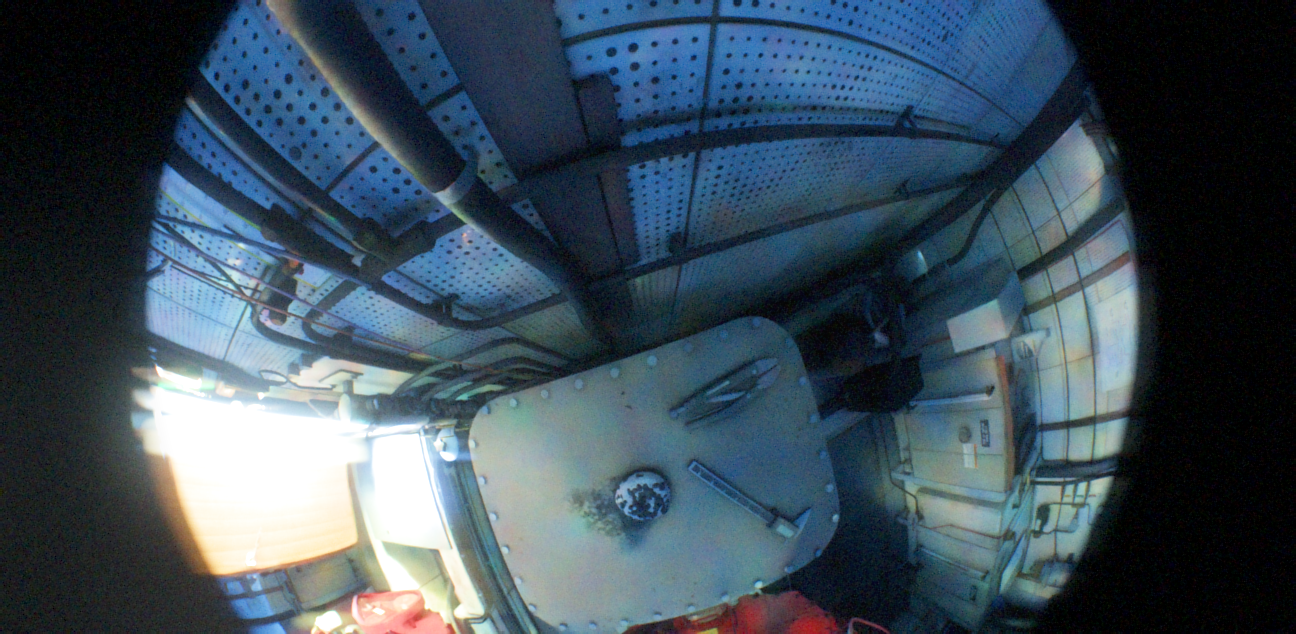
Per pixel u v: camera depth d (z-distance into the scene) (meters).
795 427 0.402
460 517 1.020
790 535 0.337
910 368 0.585
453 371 0.473
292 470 0.426
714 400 0.413
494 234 0.170
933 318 0.809
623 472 0.401
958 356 0.677
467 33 0.073
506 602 0.933
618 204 0.238
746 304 0.912
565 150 0.164
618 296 0.437
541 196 0.194
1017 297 0.295
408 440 1.003
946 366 0.748
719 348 0.445
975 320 0.384
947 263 0.598
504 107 0.119
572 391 0.439
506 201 0.165
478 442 0.420
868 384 0.677
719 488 0.379
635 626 0.618
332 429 0.752
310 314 0.149
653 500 0.362
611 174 0.201
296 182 0.064
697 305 0.704
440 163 0.107
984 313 0.351
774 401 0.416
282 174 0.052
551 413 0.430
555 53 0.102
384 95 0.062
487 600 0.829
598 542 0.369
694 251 0.348
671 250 0.364
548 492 0.395
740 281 0.628
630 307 0.505
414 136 0.087
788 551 0.341
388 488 0.929
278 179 0.051
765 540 0.353
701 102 0.167
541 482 0.400
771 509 0.368
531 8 0.076
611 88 0.134
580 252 0.286
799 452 0.390
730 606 0.607
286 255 0.073
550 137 0.150
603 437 0.417
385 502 0.904
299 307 0.157
